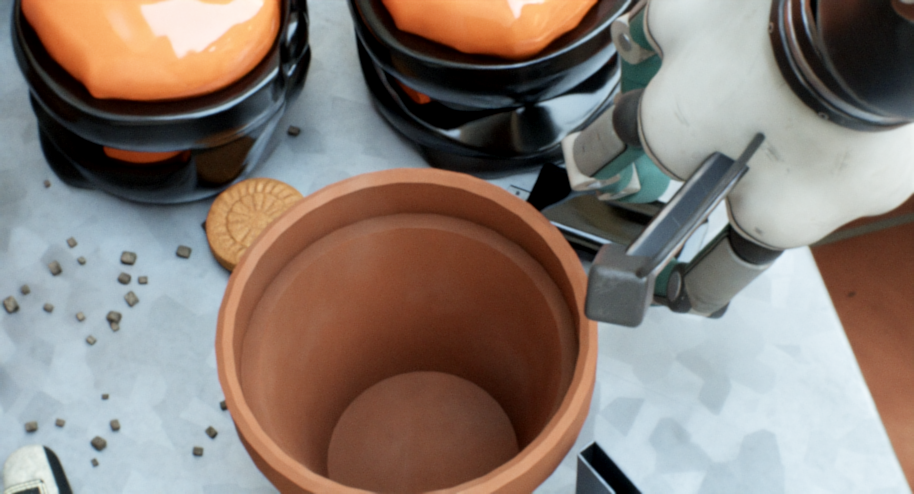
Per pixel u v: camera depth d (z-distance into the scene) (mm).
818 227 570
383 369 722
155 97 720
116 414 733
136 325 752
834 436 715
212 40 712
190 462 721
